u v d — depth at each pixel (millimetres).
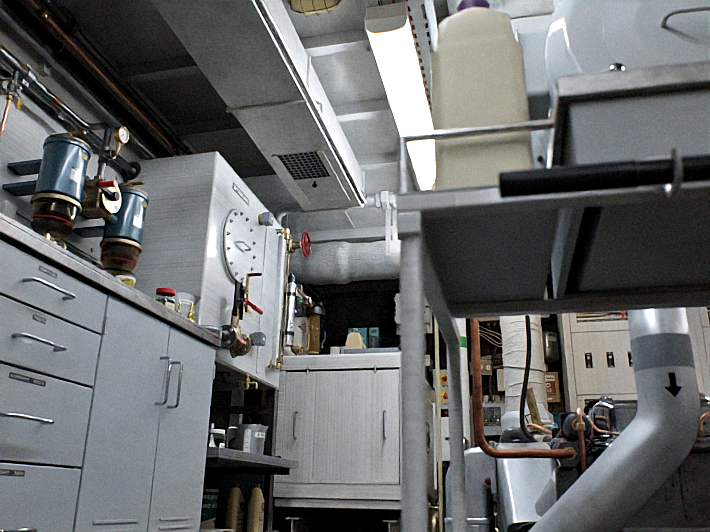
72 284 1570
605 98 663
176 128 3276
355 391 3313
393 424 3209
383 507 3089
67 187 2016
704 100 637
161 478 1909
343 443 3234
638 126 644
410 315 640
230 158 3604
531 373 3417
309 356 3437
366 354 3368
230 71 2379
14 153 2154
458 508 1033
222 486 3299
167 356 1949
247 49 2258
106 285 1689
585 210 867
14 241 1384
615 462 1129
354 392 3312
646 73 649
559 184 597
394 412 3228
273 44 2231
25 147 2208
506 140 696
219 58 2307
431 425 4164
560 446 1353
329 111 2910
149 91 3008
